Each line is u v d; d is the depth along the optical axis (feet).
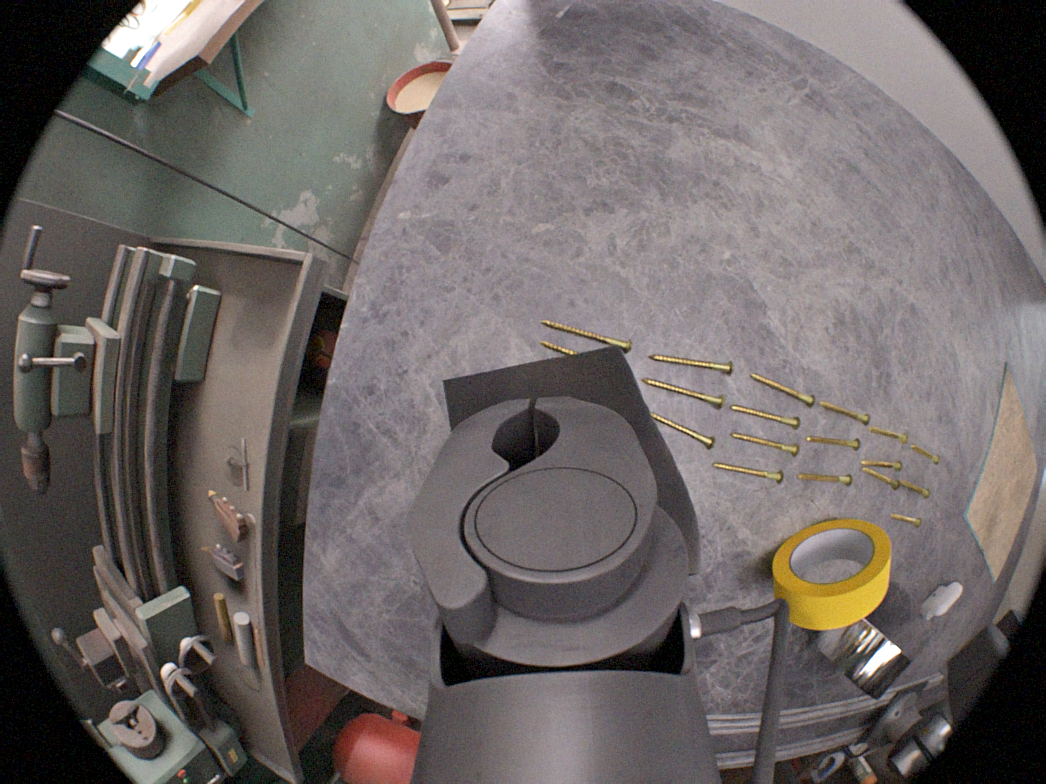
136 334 0.879
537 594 0.208
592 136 0.897
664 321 0.896
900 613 0.774
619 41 0.863
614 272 0.908
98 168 0.734
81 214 0.760
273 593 1.332
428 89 3.120
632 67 0.866
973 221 0.633
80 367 0.634
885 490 0.804
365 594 1.029
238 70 1.130
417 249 0.969
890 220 0.759
